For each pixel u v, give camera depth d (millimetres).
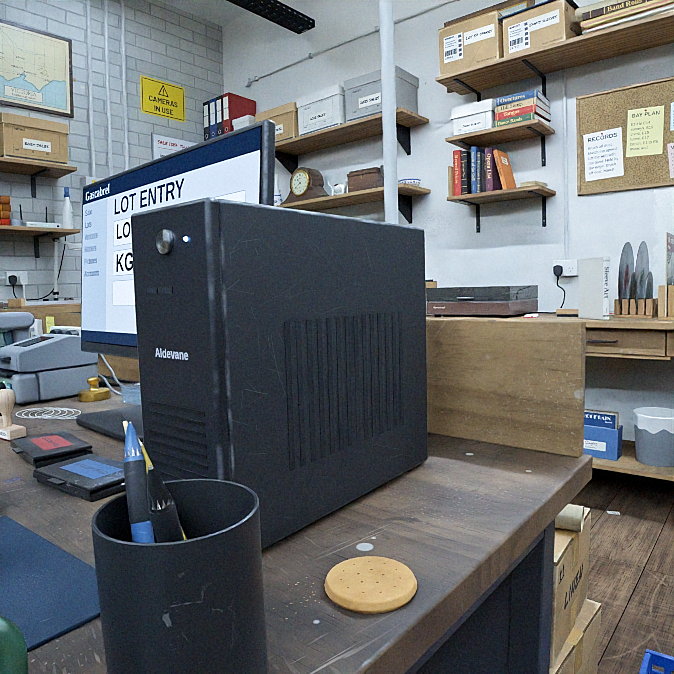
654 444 2016
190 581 223
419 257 580
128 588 222
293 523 432
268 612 334
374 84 2906
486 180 2602
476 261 2884
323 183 3434
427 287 2764
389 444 543
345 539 433
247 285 386
